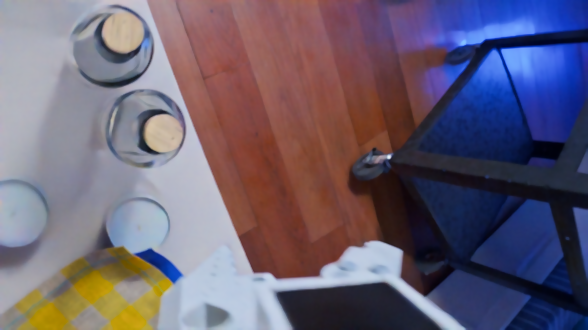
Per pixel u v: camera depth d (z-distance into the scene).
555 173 0.795
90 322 0.236
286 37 1.128
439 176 1.055
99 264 0.232
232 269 0.142
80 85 0.223
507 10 1.748
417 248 1.545
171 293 0.108
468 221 1.387
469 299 1.471
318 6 1.176
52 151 0.218
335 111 1.251
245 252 1.129
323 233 1.276
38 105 0.211
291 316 0.065
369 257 0.128
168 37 0.948
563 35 1.143
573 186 0.743
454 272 1.647
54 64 0.214
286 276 1.215
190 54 0.983
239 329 0.086
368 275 0.084
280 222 1.183
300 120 1.184
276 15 1.103
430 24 1.455
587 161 0.830
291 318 0.064
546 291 1.153
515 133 1.513
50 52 0.212
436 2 1.463
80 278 0.230
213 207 0.279
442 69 1.516
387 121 1.379
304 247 1.241
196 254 0.275
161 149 0.157
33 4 0.203
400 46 1.379
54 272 0.224
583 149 0.796
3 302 0.208
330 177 1.269
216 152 1.050
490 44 1.362
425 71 1.463
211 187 0.277
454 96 1.258
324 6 1.187
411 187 1.216
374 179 1.374
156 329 0.261
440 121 1.239
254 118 1.101
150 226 0.241
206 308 0.099
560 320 1.317
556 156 1.527
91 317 0.236
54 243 0.223
